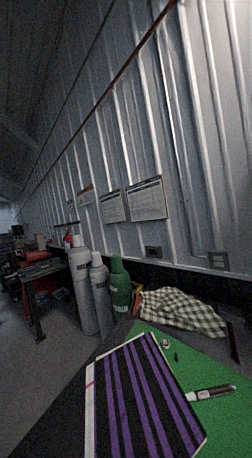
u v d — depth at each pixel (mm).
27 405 660
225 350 326
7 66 1249
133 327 426
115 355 337
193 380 271
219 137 462
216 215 499
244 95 404
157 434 205
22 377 792
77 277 1028
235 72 411
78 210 1323
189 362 305
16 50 1156
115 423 222
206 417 219
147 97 619
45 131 1632
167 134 588
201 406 232
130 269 901
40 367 841
